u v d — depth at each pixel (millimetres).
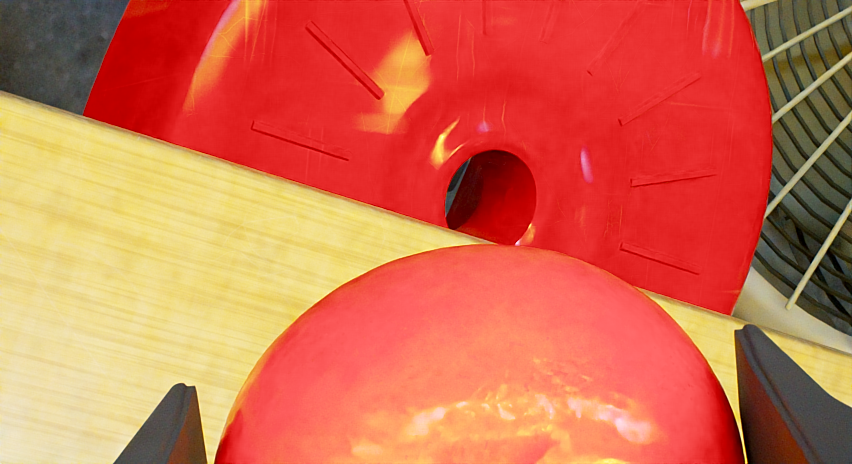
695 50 925
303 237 517
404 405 248
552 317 254
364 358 253
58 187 485
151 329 502
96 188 489
